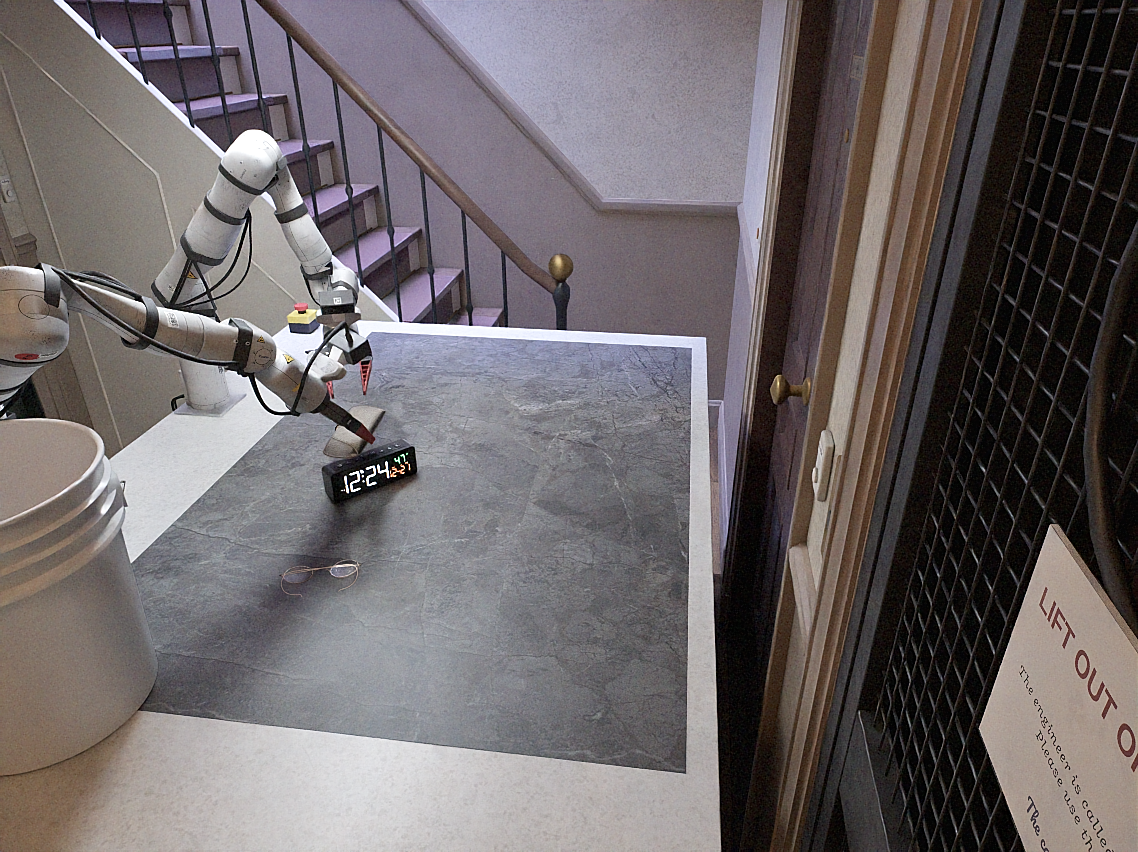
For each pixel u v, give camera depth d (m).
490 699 1.091
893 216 0.677
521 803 0.947
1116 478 0.665
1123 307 0.360
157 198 2.577
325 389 1.373
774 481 1.965
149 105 2.435
